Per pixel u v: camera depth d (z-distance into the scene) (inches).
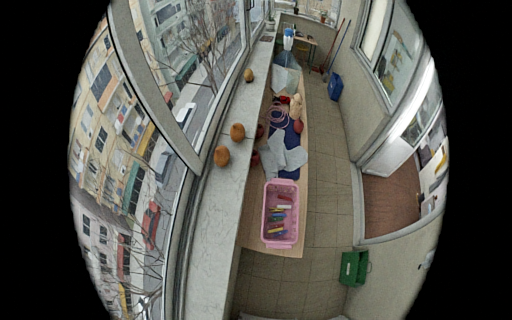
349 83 60.27
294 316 33.27
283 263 43.86
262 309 35.81
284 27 82.00
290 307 35.44
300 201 22.99
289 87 35.78
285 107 32.31
